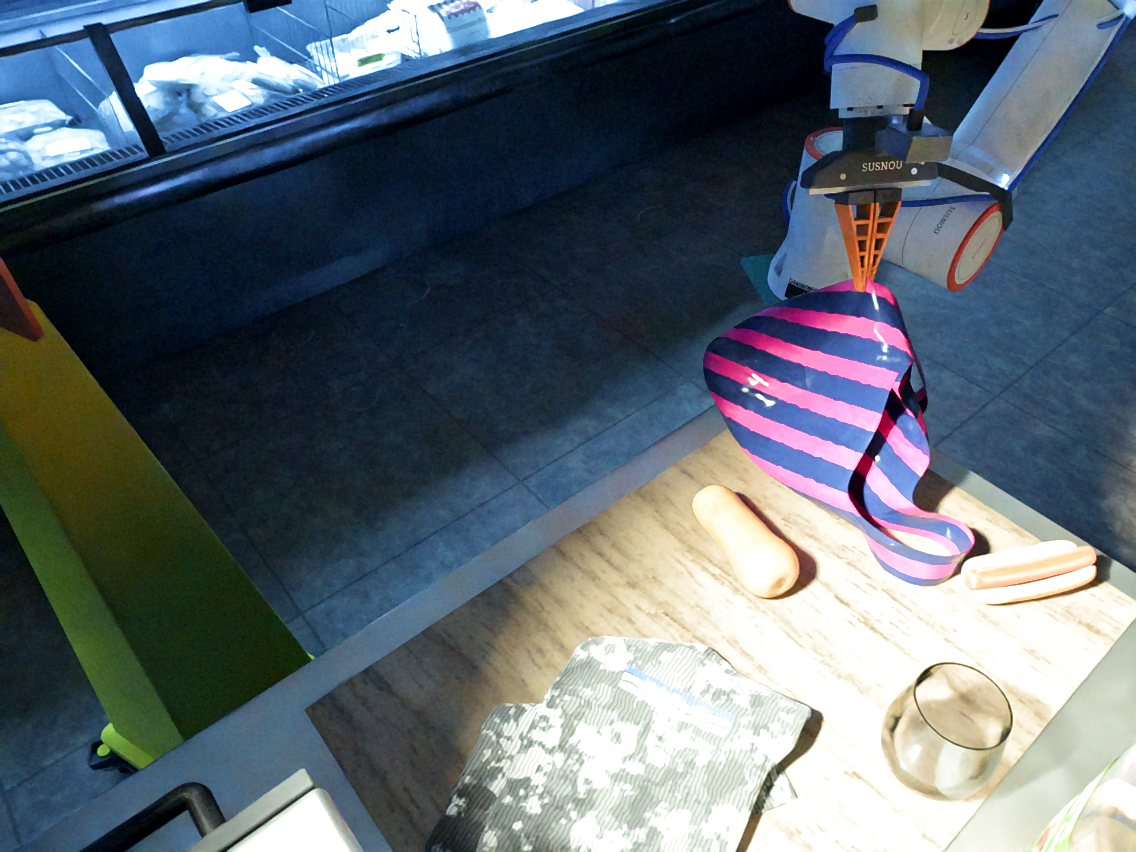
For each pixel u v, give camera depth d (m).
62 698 1.689
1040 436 2.199
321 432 2.241
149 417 2.292
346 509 2.044
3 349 0.893
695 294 2.684
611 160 3.256
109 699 1.367
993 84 0.989
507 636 0.759
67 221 2.011
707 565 0.813
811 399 0.866
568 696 0.690
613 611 0.777
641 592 0.792
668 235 2.946
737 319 2.585
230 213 2.298
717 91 3.360
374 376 2.407
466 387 2.368
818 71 3.822
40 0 2.382
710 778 0.640
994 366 2.408
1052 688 0.716
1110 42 0.942
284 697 0.720
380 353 2.483
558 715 0.680
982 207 0.957
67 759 1.597
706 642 0.752
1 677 1.725
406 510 2.039
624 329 2.555
